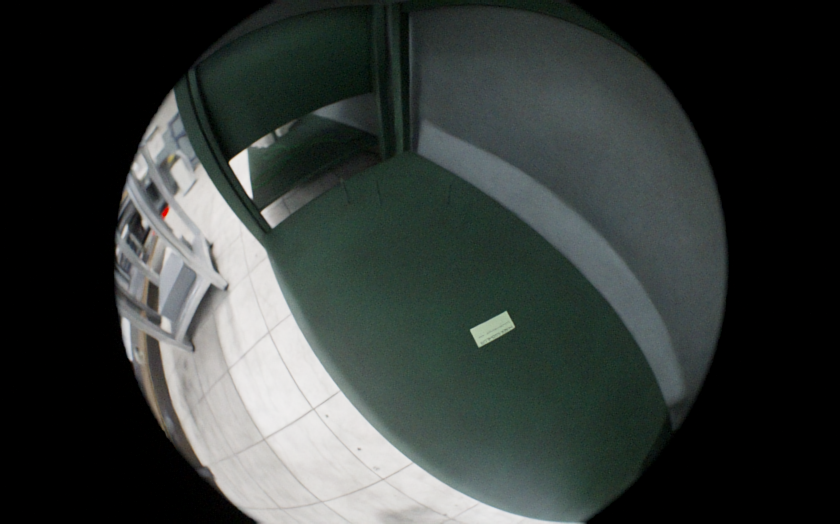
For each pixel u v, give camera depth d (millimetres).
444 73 388
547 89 245
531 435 258
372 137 771
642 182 197
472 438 269
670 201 142
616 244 340
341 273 438
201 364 392
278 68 239
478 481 209
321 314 389
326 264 448
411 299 412
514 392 313
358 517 194
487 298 414
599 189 312
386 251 467
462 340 371
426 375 337
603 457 154
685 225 117
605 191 300
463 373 339
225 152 315
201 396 309
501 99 352
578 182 352
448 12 176
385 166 640
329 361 342
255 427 334
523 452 237
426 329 382
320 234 492
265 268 641
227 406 340
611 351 328
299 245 476
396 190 573
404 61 371
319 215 527
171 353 339
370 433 398
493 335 373
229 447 226
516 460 229
